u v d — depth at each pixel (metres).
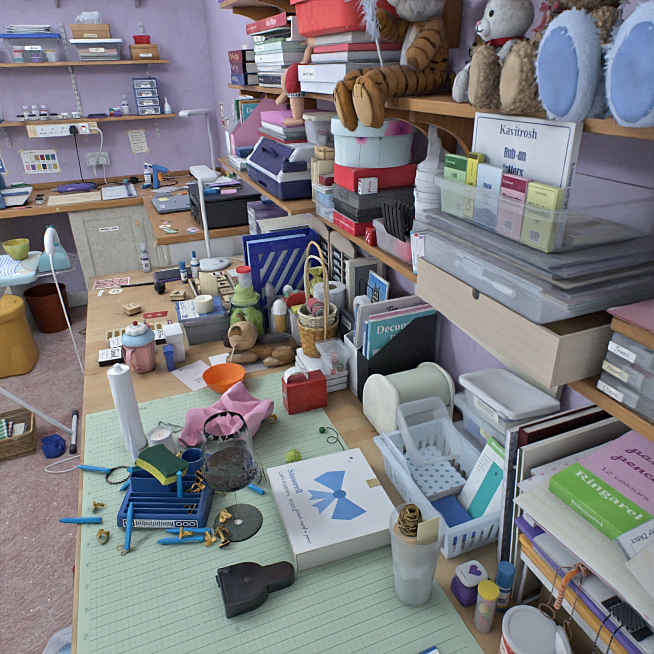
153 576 0.956
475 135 0.759
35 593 1.776
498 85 0.666
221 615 0.884
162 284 2.160
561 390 1.004
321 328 1.477
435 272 0.866
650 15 0.411
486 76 0.653
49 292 3.646
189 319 1.708
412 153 1.277
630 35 0.427
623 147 0.801
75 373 3.069
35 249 3.695
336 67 1.106
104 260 3.340
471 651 0.819
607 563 0.644
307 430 1.327
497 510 0.988
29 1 3.129
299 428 1.335
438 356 1.443
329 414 1.390
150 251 3.414
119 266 3.389
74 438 2.489
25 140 3.408
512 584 0.853
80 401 2.806
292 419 1.370
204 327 1.743
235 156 2.151
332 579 0.941
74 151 3.536
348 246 1.580
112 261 3.360
